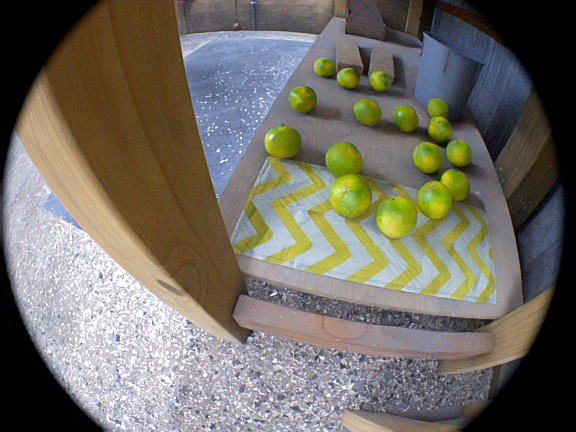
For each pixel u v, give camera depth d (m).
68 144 0.070
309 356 0.511
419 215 0.435
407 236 0.410
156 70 0.106
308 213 0.437
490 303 0.324
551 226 0.376
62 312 0.509
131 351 0.487
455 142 0.485
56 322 0.484
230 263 0.311
